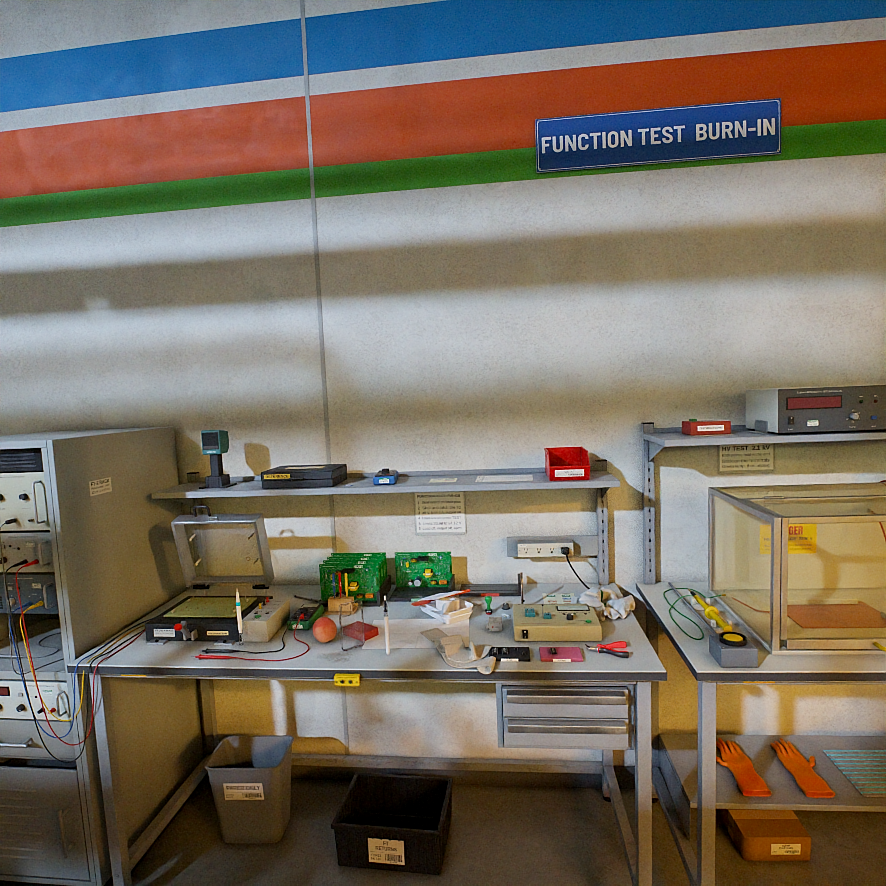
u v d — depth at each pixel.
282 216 2.385
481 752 2.506
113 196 2.454
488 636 1.890
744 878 1.964
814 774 1.998
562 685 1.716
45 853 1.953
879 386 1.884
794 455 2.254
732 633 1.674
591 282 2.277
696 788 1.992
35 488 1.872
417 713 2.521
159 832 2.128
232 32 2.336
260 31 2.324
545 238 2.280
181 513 2.521
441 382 2.377
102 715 1.866
